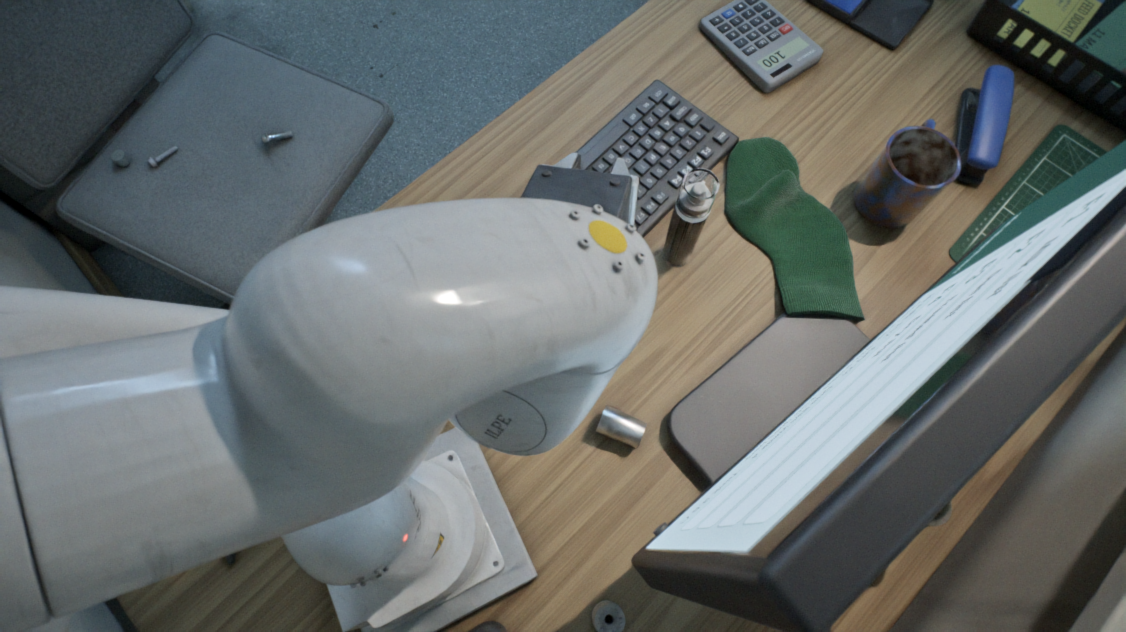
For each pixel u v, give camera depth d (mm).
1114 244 296
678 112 814
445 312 198
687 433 669
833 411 414
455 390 204
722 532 345
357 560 373
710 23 877
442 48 1830
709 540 351
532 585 634
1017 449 681
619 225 268
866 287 749
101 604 642
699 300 744
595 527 654
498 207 241
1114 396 667
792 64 843
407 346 191
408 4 1890
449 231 218
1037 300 288
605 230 258
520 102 845
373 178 1674
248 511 200
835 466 291
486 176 804
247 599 630
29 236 1339
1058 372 274
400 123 1737
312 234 204
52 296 294
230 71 1213
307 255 192
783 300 726
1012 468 674
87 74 1082
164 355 197
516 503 662
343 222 211
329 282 187
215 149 1157
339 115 1175
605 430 665
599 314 237
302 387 184
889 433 273
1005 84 781
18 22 970
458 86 1781
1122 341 757
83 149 1136
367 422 193
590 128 830
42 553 165
